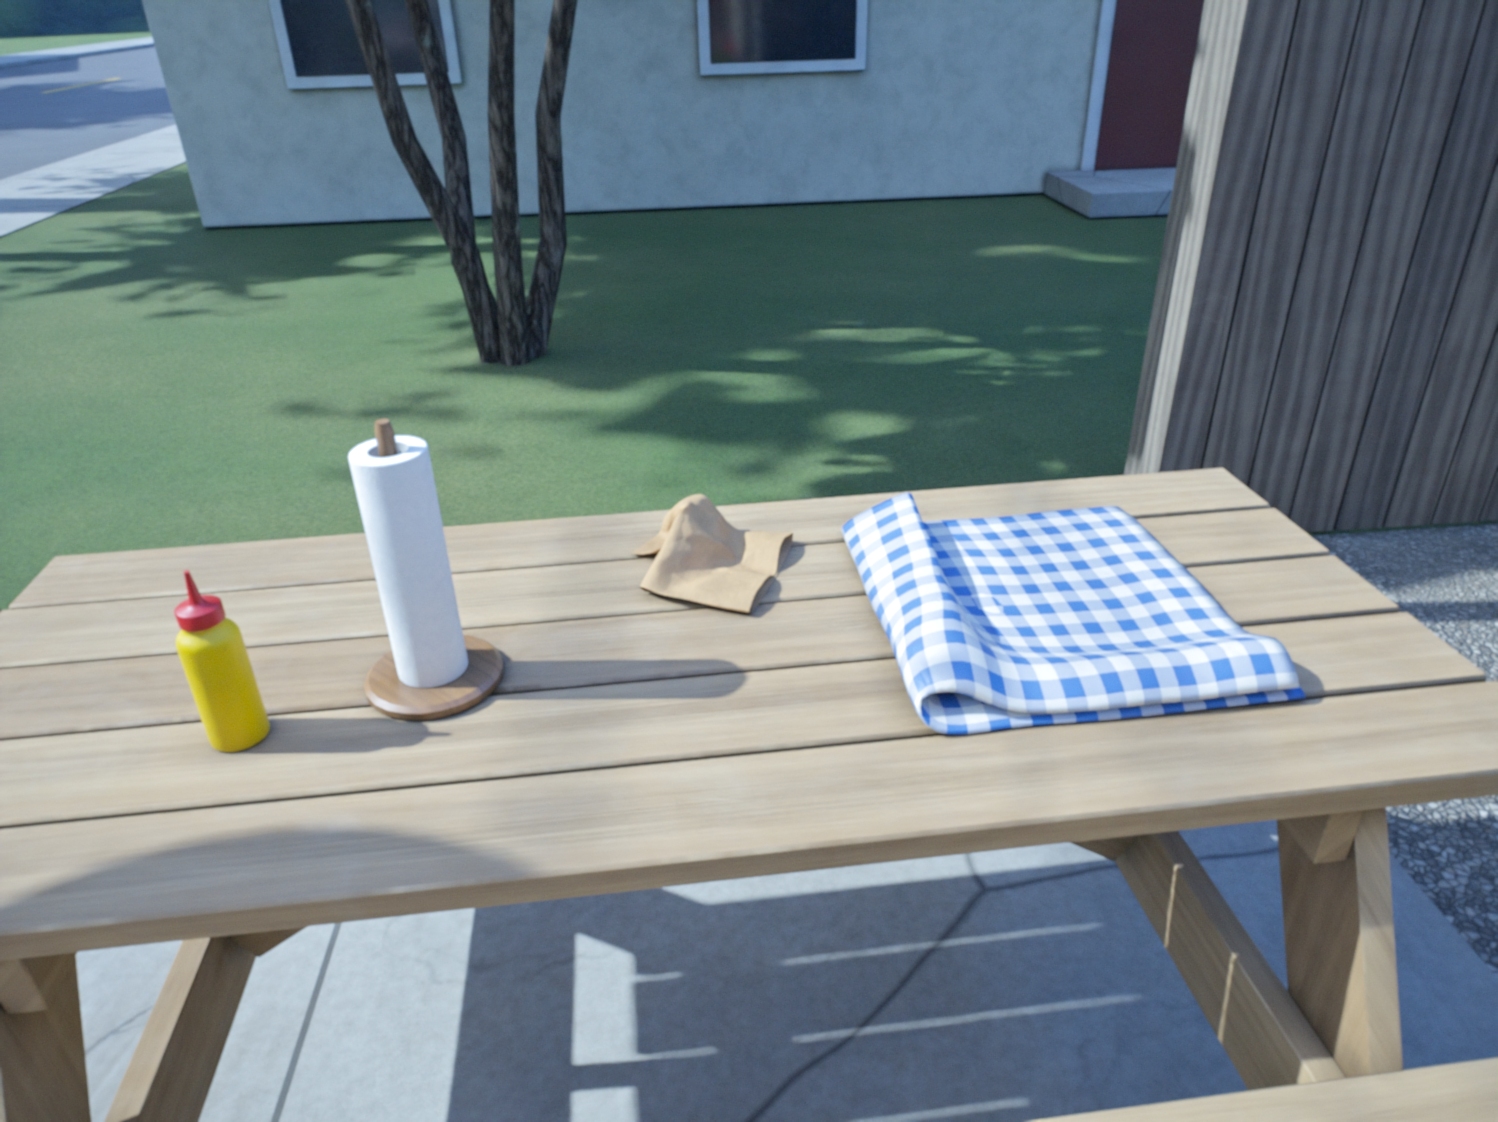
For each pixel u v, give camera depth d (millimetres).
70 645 1321
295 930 1428
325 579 1453
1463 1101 1085
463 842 1002
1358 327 2688
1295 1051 1182
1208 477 1673
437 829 1018
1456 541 2997
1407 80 2399
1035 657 1197
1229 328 2670
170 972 1311
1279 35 2002
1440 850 1963
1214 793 1037
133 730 1166
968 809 1025
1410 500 2958
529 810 1039
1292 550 1460
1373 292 2644
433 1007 1713
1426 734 1108
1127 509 1582
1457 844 1976
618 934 1835
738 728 1144
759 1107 1549
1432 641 1258
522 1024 1681
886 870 1951
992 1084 1572
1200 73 2457
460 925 1861
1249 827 2026
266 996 1739
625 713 1172
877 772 1076
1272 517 1548
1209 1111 1082
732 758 1100
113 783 1089
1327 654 1240
